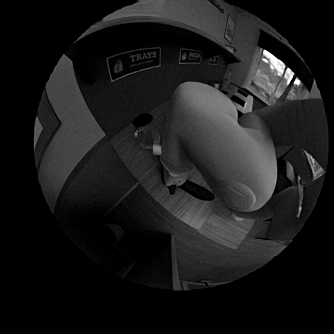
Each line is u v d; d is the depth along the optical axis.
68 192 0.184
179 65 0.438
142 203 0.956
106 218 0.689
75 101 0.150
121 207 0.861
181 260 0.480
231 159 0.054
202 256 0.526
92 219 0.449
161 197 0.290
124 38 0.118
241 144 0.051
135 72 0.286
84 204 0.335
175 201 0.287
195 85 0.076
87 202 0.369
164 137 0.121
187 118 0.071
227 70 1.040
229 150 0.055
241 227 0.249
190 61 0.469
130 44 0.162
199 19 0.175
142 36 0.159
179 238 0.729
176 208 0.272
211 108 0.062
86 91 0.163
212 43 0.259
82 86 0.135
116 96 0.294
